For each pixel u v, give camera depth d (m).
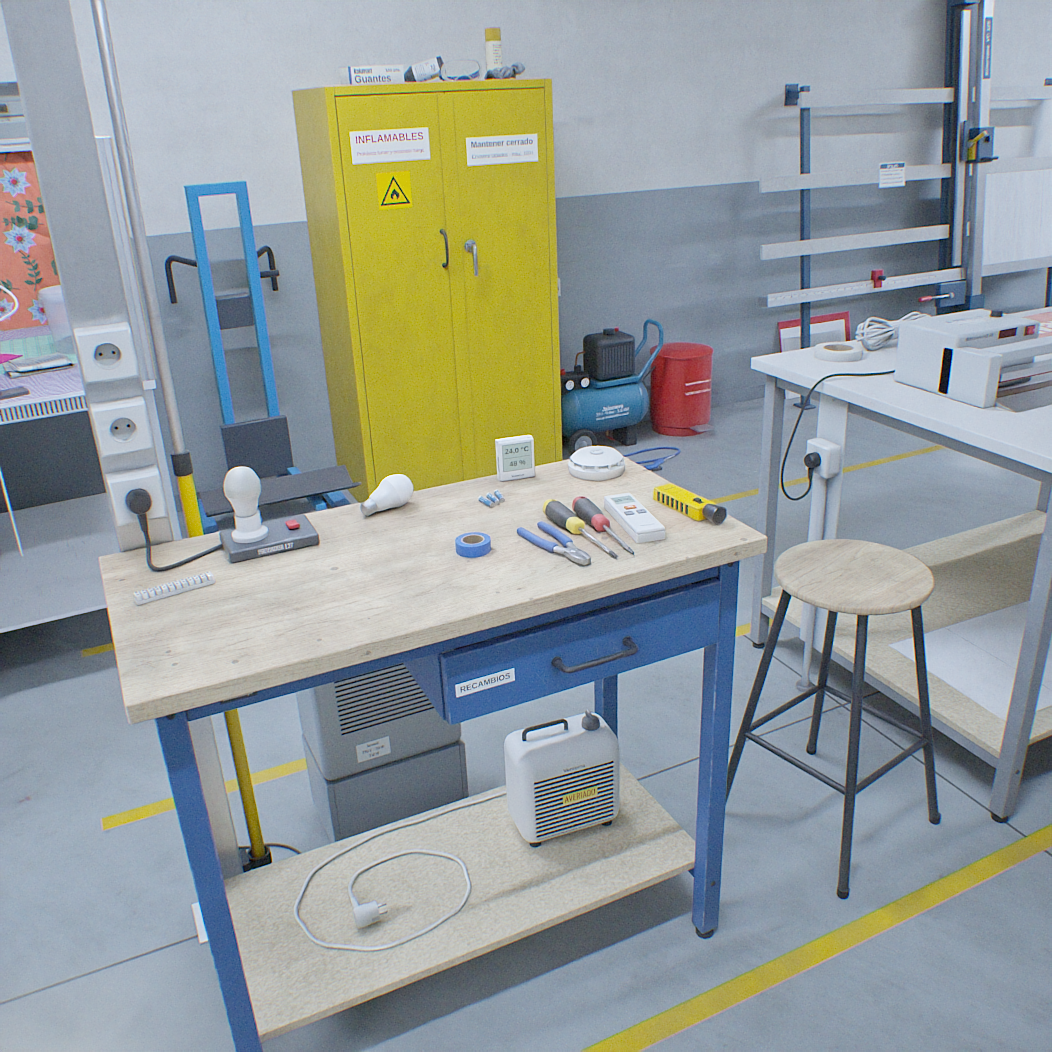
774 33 4.620
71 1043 1.781
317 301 4.100
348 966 1.709
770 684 2.791
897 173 5.015
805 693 2.322
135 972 1.931
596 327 4.761
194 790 1.325
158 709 1.228
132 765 2.556
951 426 2.073
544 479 1.867
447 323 3.879
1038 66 5.419
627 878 1.879
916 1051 1.701
